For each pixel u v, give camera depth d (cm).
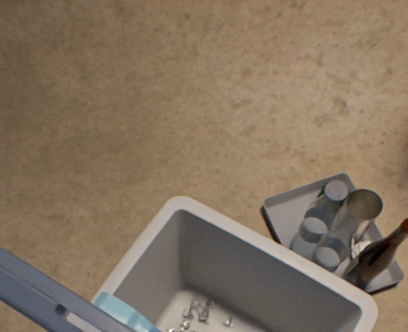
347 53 98.8
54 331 20.7
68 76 98.1
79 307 23.4
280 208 86.7
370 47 98.9
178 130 93.4
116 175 90.0
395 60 97.6
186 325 74.9
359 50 98.8
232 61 99.1
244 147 91.8
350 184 85.2
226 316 76.5
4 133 93.4
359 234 78.7
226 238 54.1
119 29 102.0
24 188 89.2
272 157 90.9
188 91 96.7
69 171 90.4
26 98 96.3
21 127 93.9
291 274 52.5
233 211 87.0
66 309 21.8
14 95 96.5
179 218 55.5
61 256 84.2
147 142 92.5
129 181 89.5
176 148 92.0
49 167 90.8
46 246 84.9
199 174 89.9
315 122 93.6
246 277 61.4
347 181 85.9
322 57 98.8
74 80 97.8
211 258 62.5
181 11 103.3
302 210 86.5
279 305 63.3
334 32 100.5
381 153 90.7
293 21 101.8
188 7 103.6
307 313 59.7
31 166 90.9
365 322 48.3
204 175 89.8
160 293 67.8
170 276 67.5
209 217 52.9
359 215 82.2
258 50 99.8
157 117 94.6
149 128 93.7
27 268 24.4
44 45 100.4
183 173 90.0
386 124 92.9
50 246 84.9
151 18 102.8
